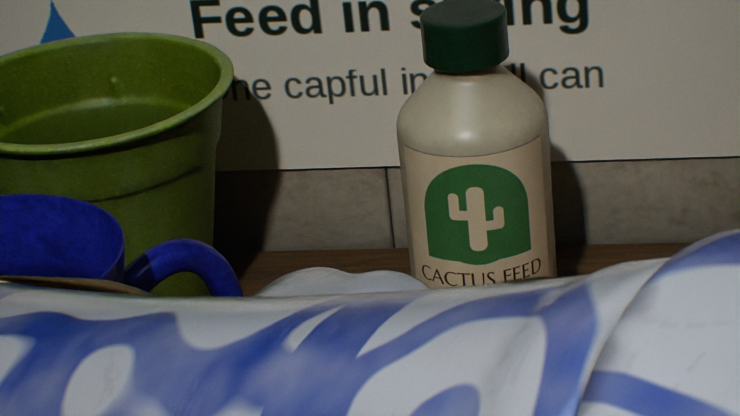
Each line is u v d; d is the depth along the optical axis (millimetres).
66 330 332
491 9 665
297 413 268
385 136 778
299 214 806
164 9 765
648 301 225
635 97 754
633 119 758
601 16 739
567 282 255
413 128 670
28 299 358
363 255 798
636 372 217
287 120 781
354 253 800
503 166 664
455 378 246
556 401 228
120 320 325
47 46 753
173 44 747
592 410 218
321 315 287
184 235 707
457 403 243
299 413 268
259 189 803
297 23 760
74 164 664
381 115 774
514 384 235
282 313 296
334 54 764
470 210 670
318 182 798
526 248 683
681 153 762
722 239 234
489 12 662
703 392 211
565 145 768
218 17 763
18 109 749
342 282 508
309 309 292
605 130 762
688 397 212
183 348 302
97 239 584
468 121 660
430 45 662
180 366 298
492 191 667
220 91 690
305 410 267
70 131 762
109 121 765
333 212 803
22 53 748
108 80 761
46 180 669
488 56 659
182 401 291
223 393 285
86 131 765
